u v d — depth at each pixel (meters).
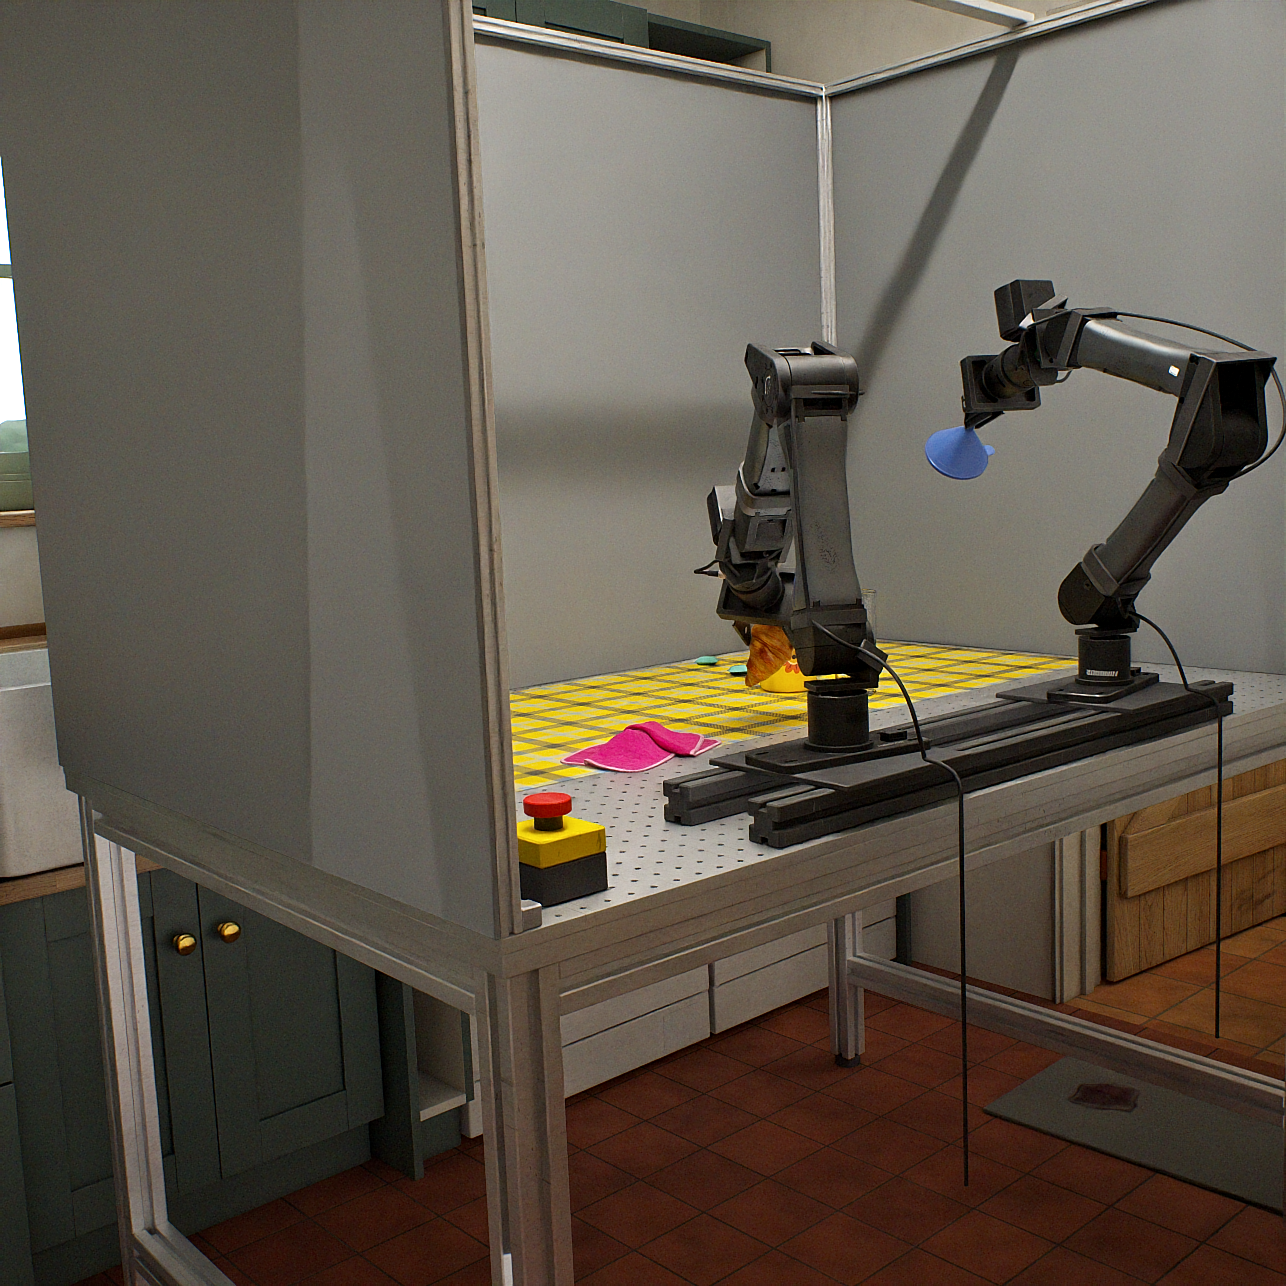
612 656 2.378
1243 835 3.341
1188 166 2.099
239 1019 2.228
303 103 1.142
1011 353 1.807
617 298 2.330
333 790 1.240
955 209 2.417
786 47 3.290
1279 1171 2.299
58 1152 2.049
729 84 2.457
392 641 1.133
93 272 1.522
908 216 2.493
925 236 2.470
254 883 1.453
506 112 2.165
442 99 0.995
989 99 2.342
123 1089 1.824
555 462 2.272
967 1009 2.536
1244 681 2.040
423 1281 2.106
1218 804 1.664
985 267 2.385
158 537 1.471
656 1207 2.286
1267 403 2.050
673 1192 2.330
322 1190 2.385
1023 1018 2.431
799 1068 2.777
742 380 2.527
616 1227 2.231
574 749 1.759
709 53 3.256
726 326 2.492
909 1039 2.890
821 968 3.131
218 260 1.291
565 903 1.152
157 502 1.462
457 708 1.072
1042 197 2.288
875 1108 2.595
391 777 1.160
